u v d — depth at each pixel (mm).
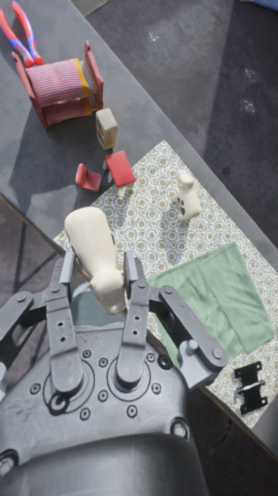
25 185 393
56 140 407
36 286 1076
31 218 395
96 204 418
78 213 170
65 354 92
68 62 336
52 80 329
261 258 504
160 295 140
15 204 389
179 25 1284
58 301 123
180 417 86
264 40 1426
